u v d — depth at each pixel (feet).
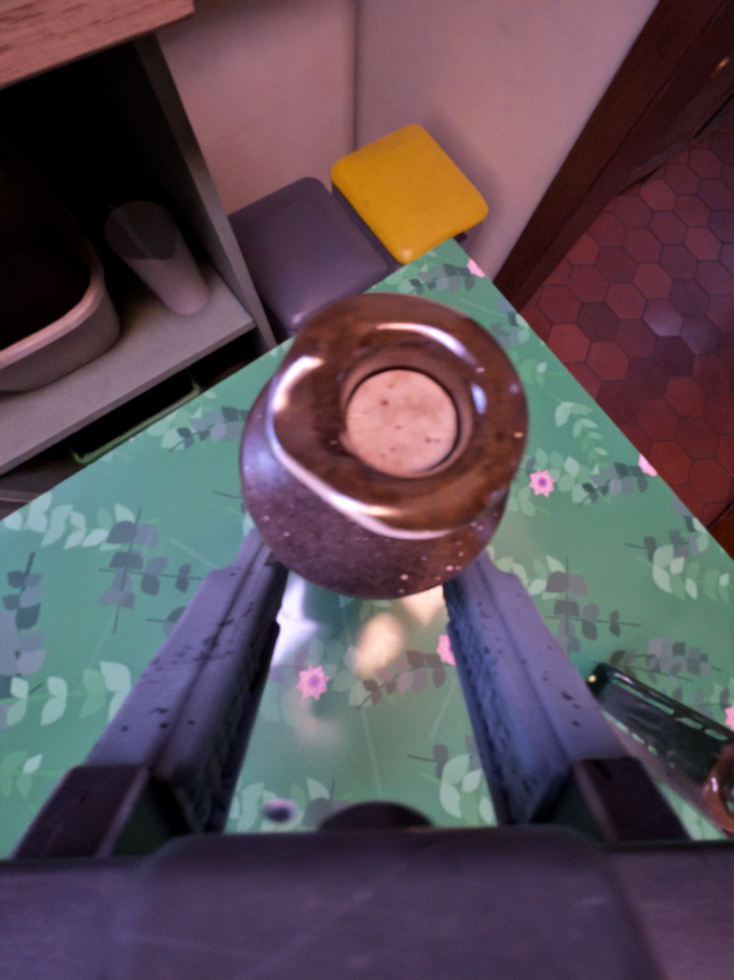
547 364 0.730
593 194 1.923
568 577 0.652
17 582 0.559
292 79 2.461
